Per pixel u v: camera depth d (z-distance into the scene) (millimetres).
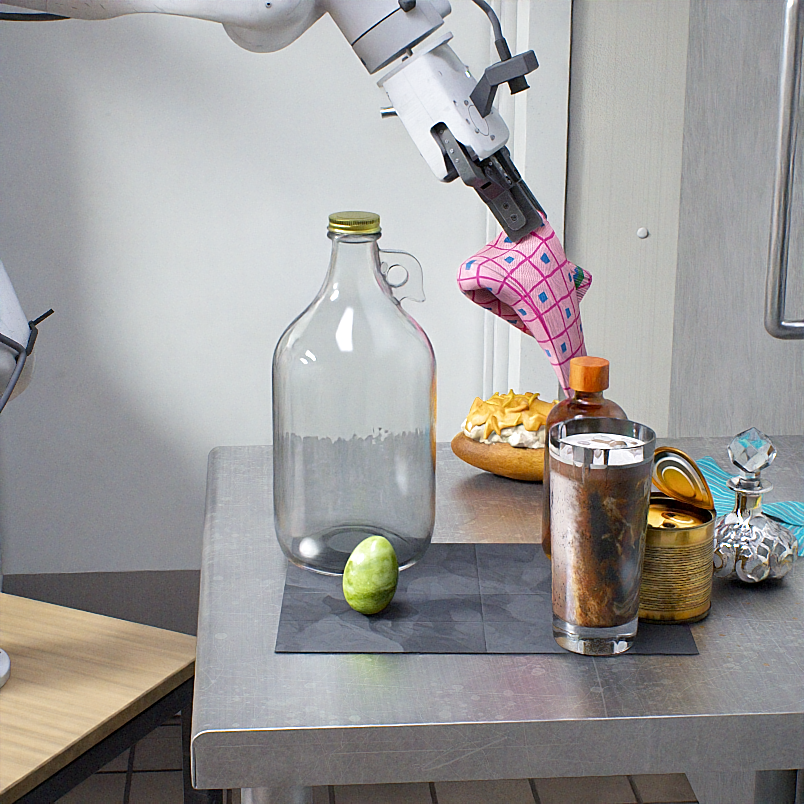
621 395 2789
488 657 1279
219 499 1582
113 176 2790
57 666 1588
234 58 2753
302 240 2843
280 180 2813
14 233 2803
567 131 2663
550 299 1529
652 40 2635
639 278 2737
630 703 1212
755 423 2161
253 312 2870
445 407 2941
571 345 1545
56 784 1443
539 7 2594
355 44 1513
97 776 2878
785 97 1833
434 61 1496
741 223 2207
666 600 1324
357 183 2824
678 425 2554
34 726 1480
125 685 1554
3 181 2779
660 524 1349
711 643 1304
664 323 2761
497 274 1515
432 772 1192
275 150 2799
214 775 1180
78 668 1585
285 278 2858
